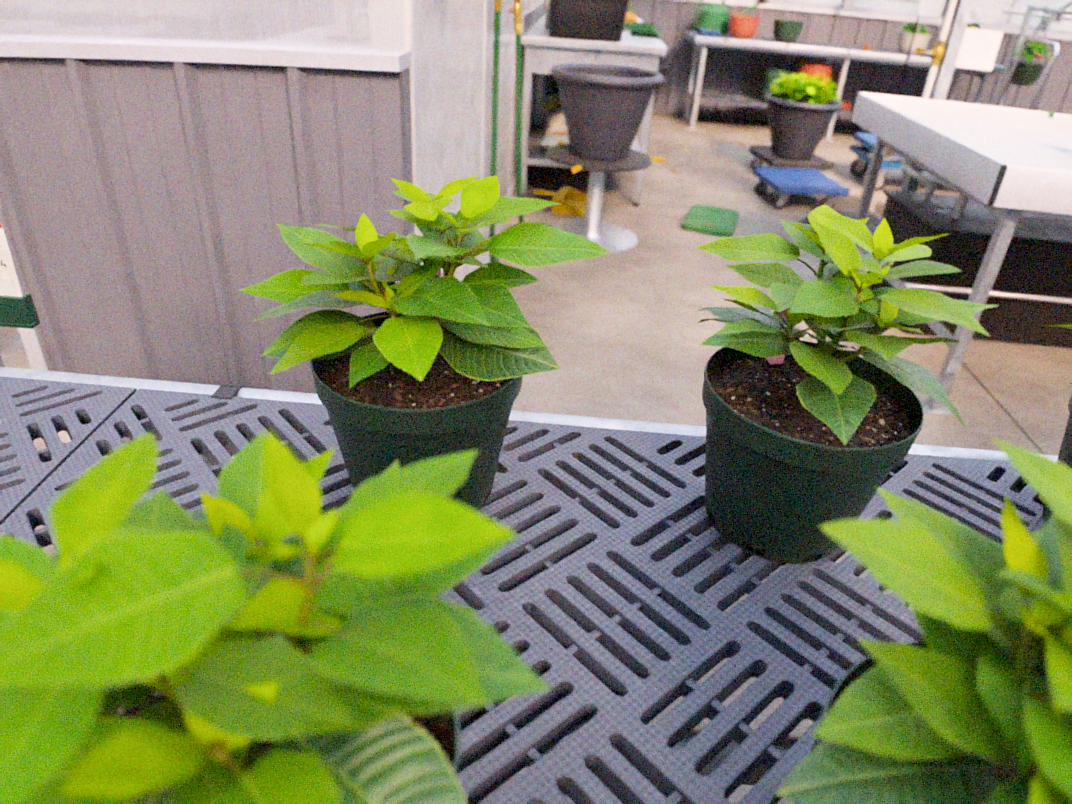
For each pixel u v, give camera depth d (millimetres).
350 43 1361
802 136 4569
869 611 525
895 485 660
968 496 659
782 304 470
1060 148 2446
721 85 6502
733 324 501
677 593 532
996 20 2771
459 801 240
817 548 552
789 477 505
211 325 1675
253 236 1551
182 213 1533
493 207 519
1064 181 1810
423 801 238
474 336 494
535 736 426
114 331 1702
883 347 451
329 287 536
